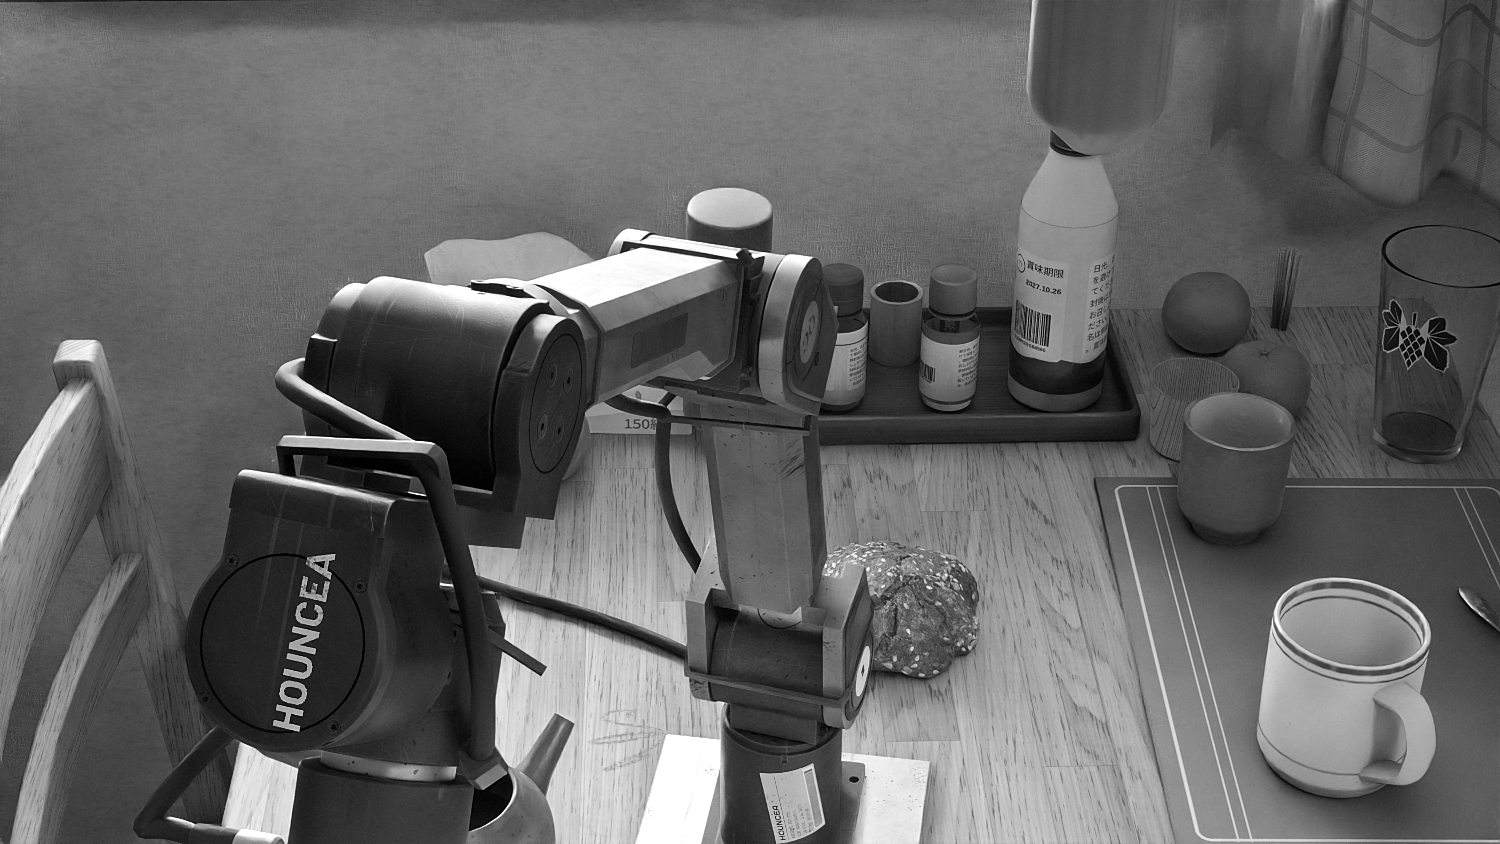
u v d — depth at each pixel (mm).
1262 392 1629
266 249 1825
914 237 1840
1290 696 1295
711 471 1105
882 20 1743
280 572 643
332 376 702
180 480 1935
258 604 644
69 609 1999
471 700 688
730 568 1143
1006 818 1311
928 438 1631
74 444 1503
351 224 1816
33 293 1838
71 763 1469
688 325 873
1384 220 1847
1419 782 1333
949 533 1545
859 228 1834
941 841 1295
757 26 1742
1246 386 1632
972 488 1590
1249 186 1827
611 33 1741
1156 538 1534
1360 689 1270
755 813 1237
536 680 1412
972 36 1752
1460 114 1710
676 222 1826
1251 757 1350
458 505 694
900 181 1814
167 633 1639
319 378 704
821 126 1787
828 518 1559
